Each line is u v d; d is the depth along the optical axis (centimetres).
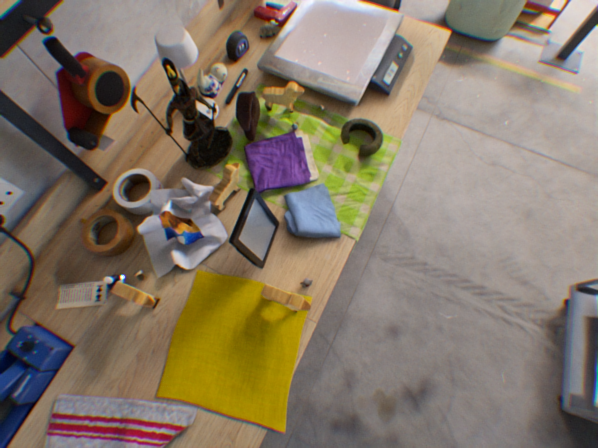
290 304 68.5
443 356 153.6
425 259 170.1
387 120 95.4
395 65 98.9
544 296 162.2
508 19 202.8
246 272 80.6
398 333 157.7
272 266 80.9
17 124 62.6
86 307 78.4
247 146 91.6
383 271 168.4
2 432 70.4
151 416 69.3
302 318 76.3
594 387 135.1
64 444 68.0
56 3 61.5
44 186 80.6
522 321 158.3
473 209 179.3
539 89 207.1
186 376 72.5
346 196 87.0
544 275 165.8
